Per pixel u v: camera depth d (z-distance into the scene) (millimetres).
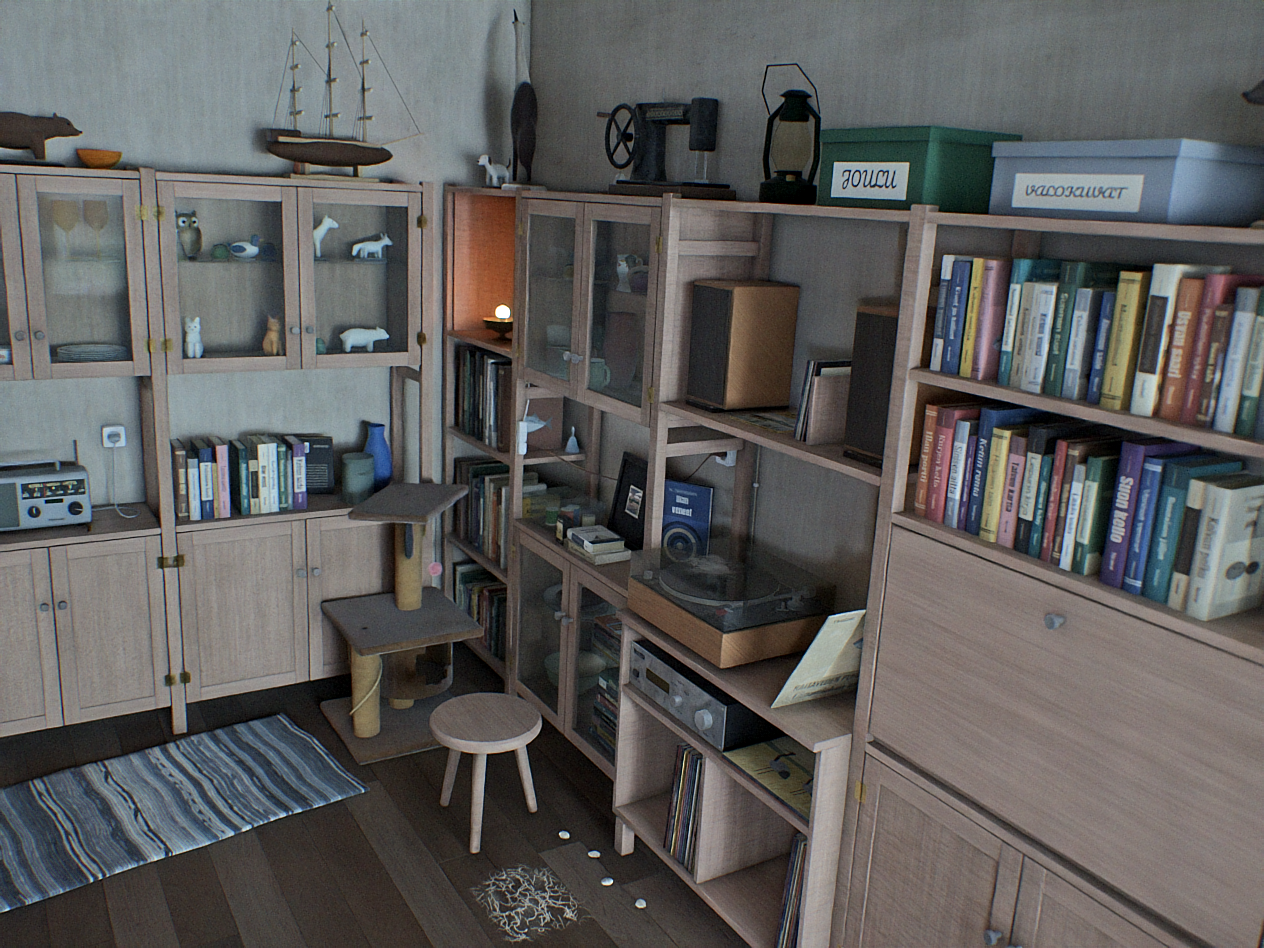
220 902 2725
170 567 3391
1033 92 2135
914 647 2091
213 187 3194
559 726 3458
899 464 2088
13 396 3349
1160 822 1675
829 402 2378
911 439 2174
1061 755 1821
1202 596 1616
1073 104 2062
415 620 3537
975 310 1937
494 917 2720
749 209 2405
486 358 3744
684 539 3140
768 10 2790
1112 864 1755
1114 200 1690
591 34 3551
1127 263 1996
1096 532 1783
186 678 3501
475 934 2655
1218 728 1581
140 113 3342
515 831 3088
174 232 3169
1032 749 1871
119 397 3504
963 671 1990
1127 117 1971
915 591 2075
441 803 3171
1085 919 1808
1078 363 1770
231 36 3420
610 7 3437
